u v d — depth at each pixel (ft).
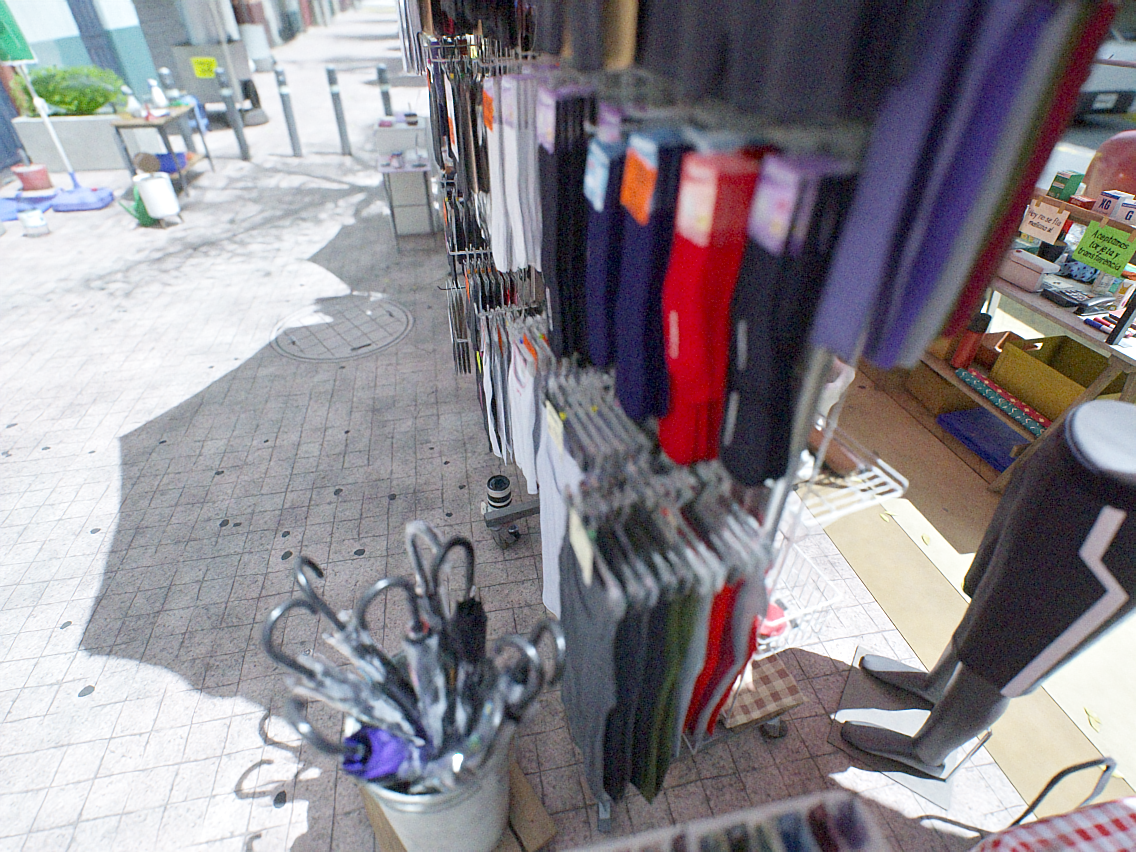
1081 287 7.271
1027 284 7.155
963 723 4.484
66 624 6.313
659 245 2.735
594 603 3.162
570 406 4.716
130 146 20.760
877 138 1.938
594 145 2.991
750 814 2.685
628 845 2.587
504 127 3.990
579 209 3.639
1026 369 7.919
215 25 27.233
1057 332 11.561
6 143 20.199
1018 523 3.638
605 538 3.100
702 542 3.316
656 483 2.966
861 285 2.104
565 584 3.669
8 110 20.480
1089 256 6.253
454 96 5.126
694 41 2.057
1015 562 3.619
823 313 2.286
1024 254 7.276
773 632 3.996
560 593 3.839
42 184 19.064
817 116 1.665
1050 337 8.264
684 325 2.594
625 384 3.279
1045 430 7.098
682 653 3.270
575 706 4.027
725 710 4.958
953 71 1.929
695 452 3.238
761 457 2.688
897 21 1.603
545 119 3.376
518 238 4.249
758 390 2.500
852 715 5.530
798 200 2.053
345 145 22.630
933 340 2.679
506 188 4.260
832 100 1.605
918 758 4.987
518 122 3.834
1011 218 2.368
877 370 10.432
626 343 3.147
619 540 3.429
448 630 3.999
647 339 3.049
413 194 15.305
